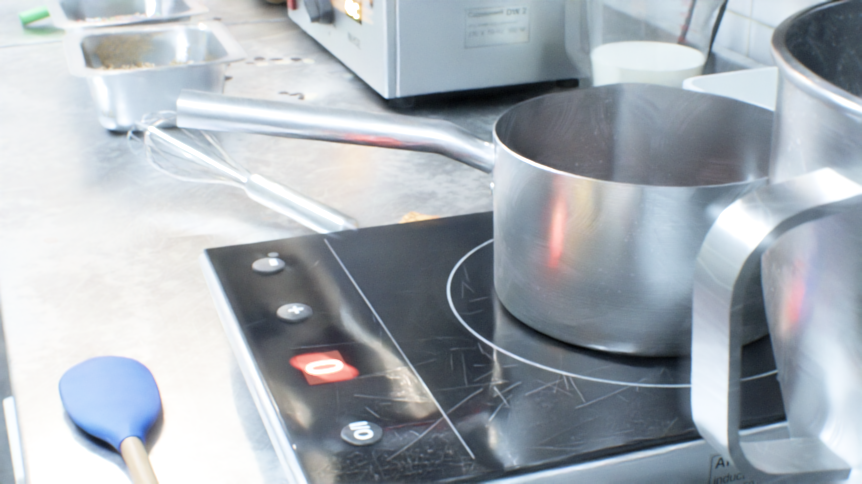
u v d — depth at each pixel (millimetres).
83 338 803
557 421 584
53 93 1308
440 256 758
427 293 711
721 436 349
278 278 731
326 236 787
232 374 760
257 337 664
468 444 567
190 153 1129
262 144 1150
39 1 1717
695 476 580
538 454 559
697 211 604
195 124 676
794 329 376
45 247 938
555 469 556
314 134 675
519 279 665
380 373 628
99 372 737
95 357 760
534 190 635
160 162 1108
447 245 773
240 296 709
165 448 685
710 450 577
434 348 651
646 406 596
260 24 1573
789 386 397
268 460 674
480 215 816
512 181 650
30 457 676
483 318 682
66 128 1200
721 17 1186
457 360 639
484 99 1271
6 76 1371
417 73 1227
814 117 351
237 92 1302
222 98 675
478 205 1008
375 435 571
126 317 831
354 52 1301
